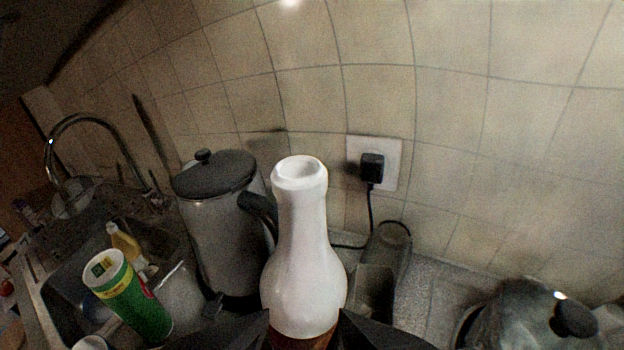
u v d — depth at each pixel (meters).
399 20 0.118
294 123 0.323
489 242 0.138
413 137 0.193
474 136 0.115
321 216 0.126
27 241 1.246
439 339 0.160
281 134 0.354
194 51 0.351
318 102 0.272
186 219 0.314
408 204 0.247
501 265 0.122
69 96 0.783
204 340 0.082
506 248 0.110
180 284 0.462
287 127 0.337
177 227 0.607
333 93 0.247
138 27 0.380
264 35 0.256
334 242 0.374
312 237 0.132
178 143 0.563
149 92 0.502
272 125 0.355
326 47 0.211
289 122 0.329
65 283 0.718
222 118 0.419
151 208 0.667
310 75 0.254
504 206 0.102
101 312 0.681
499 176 0.099
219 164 0.293
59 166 1.547
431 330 0.176
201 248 0.326
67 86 0.740
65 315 0.654
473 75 0.081
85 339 0.328
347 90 0.230
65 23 0.369
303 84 0.270
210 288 0.384
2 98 0.597
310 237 0.132
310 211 0.122
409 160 0.214
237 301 0.364
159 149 0.636
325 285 0.146
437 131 0.159
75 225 0.902
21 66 0.472
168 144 0.593
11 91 0.636
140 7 0.340
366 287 0.268
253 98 0.345
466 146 0.131
